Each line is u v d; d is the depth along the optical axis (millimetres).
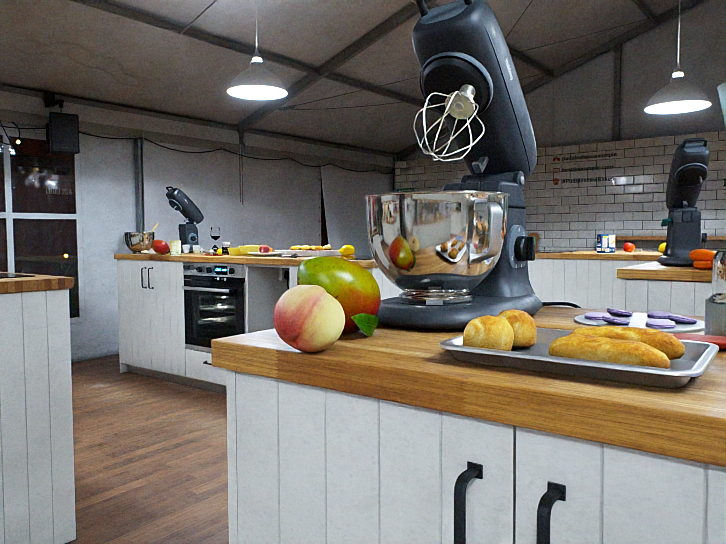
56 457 2085
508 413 574
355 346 773
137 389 4227
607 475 536
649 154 6691
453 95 888
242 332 3859
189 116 6004
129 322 4624
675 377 548
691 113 6583
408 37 5650
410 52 5939
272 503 797
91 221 5267
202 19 4555
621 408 512
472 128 1055
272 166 6859
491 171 1114
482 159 1089
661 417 494
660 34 6728
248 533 828
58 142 4686
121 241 5496
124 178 5504
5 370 1948
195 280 4122
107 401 3928
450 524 635
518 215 1083
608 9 6217
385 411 679
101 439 3199
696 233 2652
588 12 6149
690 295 2277
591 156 7062
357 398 702
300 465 763
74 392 4160
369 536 701
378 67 6067
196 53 4970
